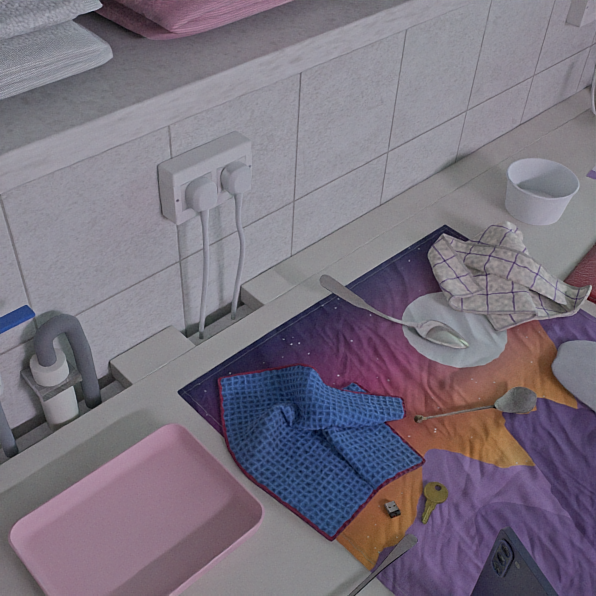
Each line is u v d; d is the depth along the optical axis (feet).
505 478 2.848
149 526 2.634
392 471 2.800
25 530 2.582
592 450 2.961
